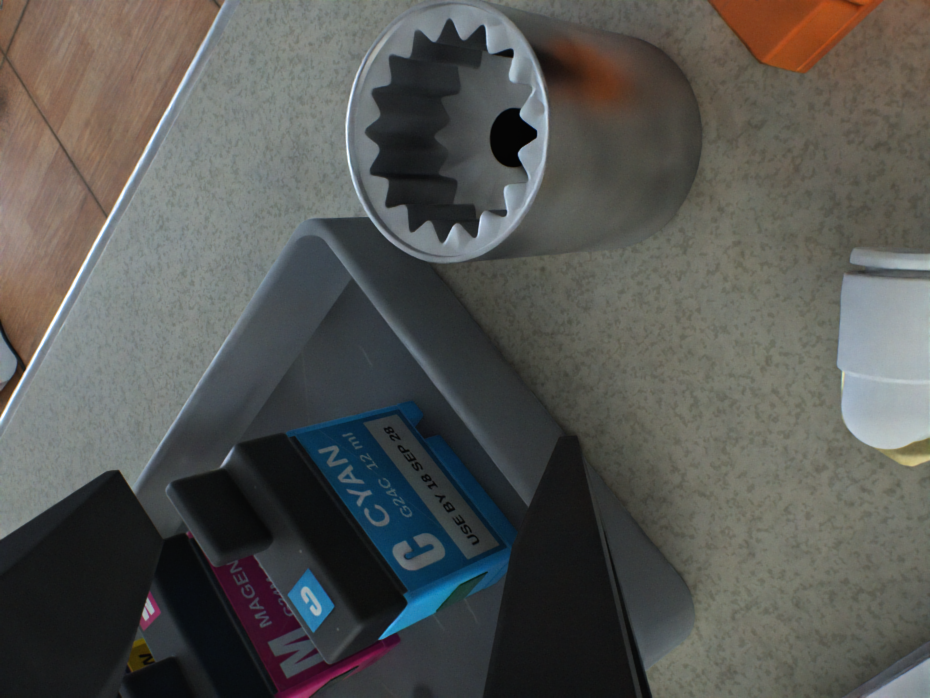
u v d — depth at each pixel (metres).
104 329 0.275
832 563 0.163
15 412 0.308
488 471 0.197
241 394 0.229
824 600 0.164
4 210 1.798
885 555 0.157
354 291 0.212
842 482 0.160
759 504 0.169
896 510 0.156
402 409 0.202
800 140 0.158
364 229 0.197
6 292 1.827
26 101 1.715
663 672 0.184
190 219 0.248
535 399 0.189
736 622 0.174
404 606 0.166
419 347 0.180
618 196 0.152
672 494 0.178
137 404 0.270
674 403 0.176
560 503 0.076
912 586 0.156
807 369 0.161
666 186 0.162
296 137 0.223
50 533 0.094
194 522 0.161
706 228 0.169
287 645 0.198
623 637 0.062
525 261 0.191
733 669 0.175
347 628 0.160
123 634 0.101
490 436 0.174
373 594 0.163
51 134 1.683
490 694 0.060
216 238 0.243
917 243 0.149
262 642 0.195
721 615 0.175
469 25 0.139
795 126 0.158
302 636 0.201
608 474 0.186
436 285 0.197
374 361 0.211
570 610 0.065
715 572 0.175
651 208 0.163
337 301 0.215
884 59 0.149
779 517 0.167
